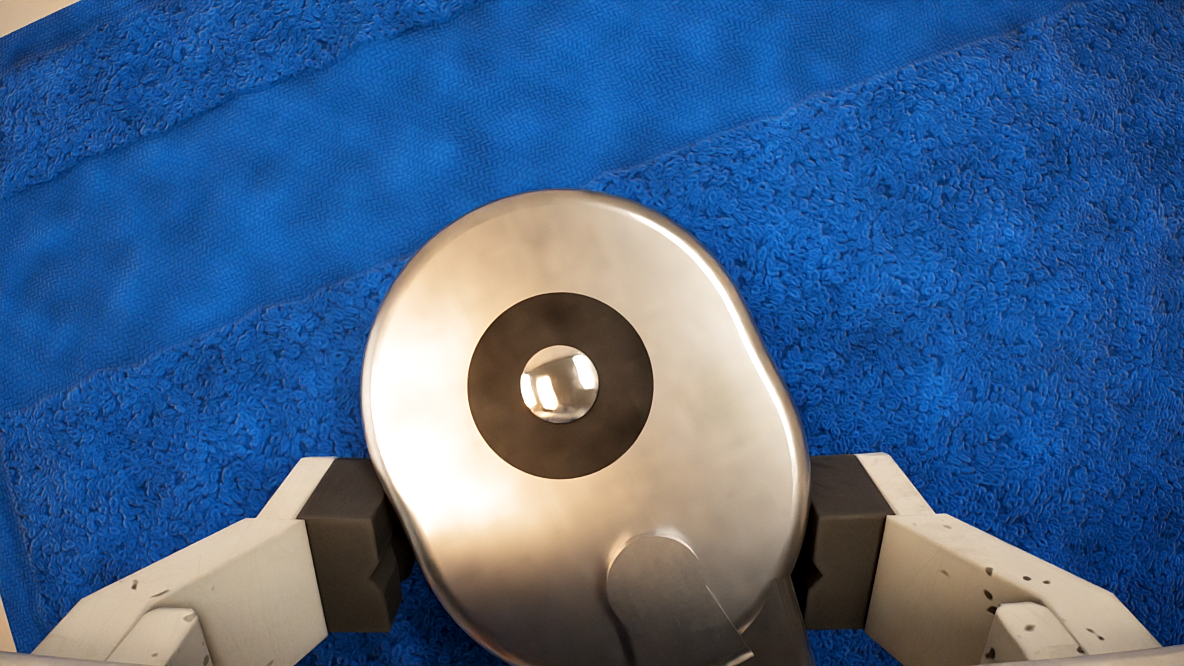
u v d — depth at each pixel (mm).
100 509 115
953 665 73
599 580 77
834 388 117
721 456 79
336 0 126
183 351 118
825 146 122
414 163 122
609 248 83
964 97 123
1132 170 121
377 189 121
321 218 121
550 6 125
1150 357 117
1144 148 121
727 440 79
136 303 119
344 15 125
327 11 126
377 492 85
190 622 61
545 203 84
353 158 122
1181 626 111
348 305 119
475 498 79
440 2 126
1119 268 119
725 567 77
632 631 74
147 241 120
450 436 80
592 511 78
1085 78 123
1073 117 122
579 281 82
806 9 125
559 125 122
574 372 79
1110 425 115
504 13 125
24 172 122
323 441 116
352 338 118
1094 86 123
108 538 114
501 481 79
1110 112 122
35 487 115
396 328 82
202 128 123
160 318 119
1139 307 118
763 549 77
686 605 74
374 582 83
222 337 118
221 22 126
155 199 121
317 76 124
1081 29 124
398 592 90
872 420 116
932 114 122
